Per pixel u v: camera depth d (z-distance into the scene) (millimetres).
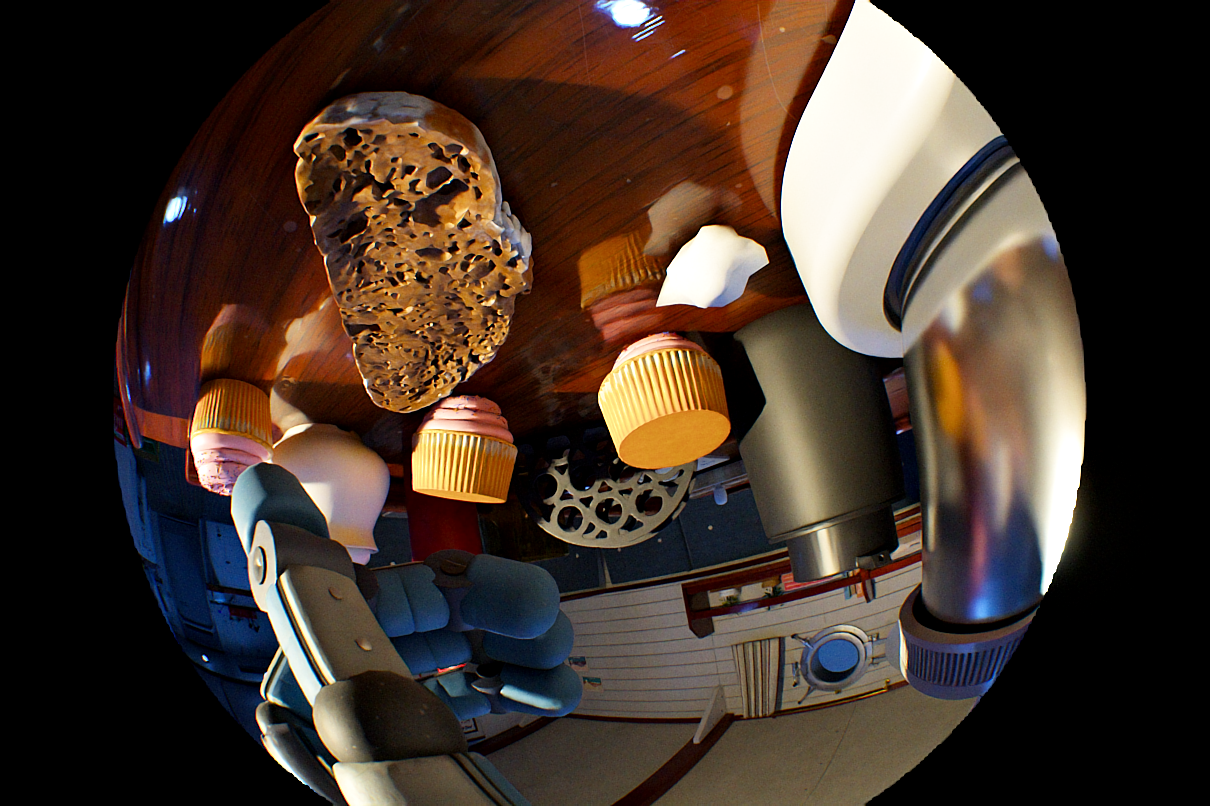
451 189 116
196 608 3652
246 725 1258
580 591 2283
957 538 95
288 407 237
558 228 156
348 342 193
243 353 174
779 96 107
